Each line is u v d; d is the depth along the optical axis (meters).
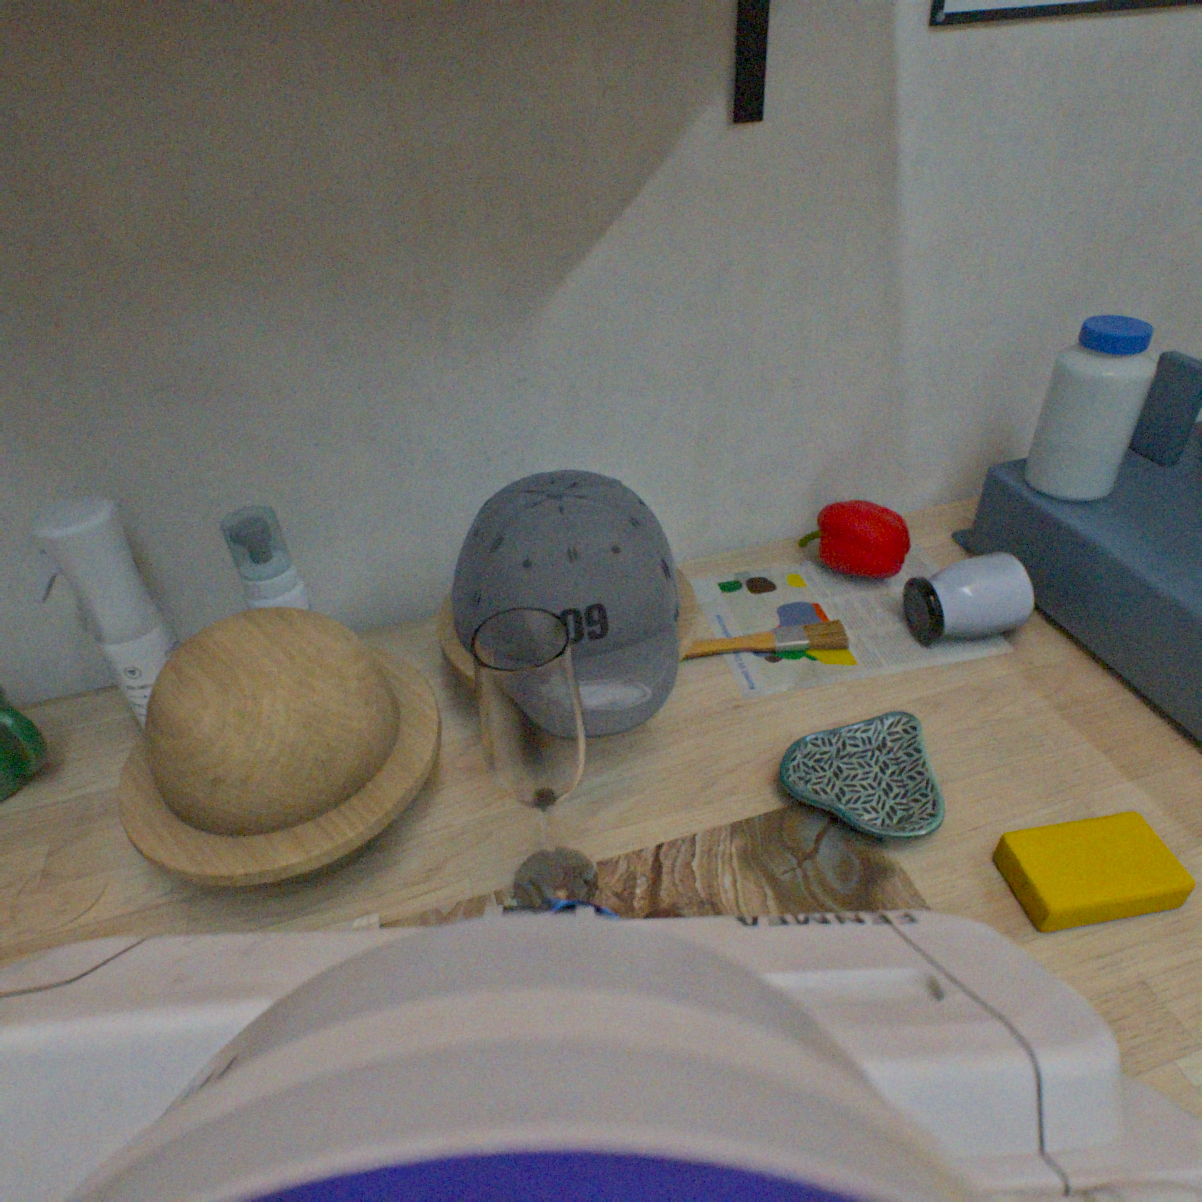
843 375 0.806
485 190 0.619
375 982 0.075
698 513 0.851
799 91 0.644
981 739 0.650
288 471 0.699
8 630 0.707
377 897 0.564
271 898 0.567
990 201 0.745
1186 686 0.625
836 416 0.832
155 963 0.158
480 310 0.669
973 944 0.165
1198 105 0.751
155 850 0.505
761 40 0.609
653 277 0.695
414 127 0.583
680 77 0.614
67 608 0.711
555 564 0.576
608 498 0.613
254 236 0.592
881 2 0.625
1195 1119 0.126
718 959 0.088
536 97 0.594
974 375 0.853
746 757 0.647
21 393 0.606
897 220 0.730
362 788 0.536
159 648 0.649
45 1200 0.107
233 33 0.524
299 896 0.567
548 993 0.063
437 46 0.560
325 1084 0.051
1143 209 0.798
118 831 0.619
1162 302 0.870
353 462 0.711
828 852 0.571
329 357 0.655
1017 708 0.675
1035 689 0.691
